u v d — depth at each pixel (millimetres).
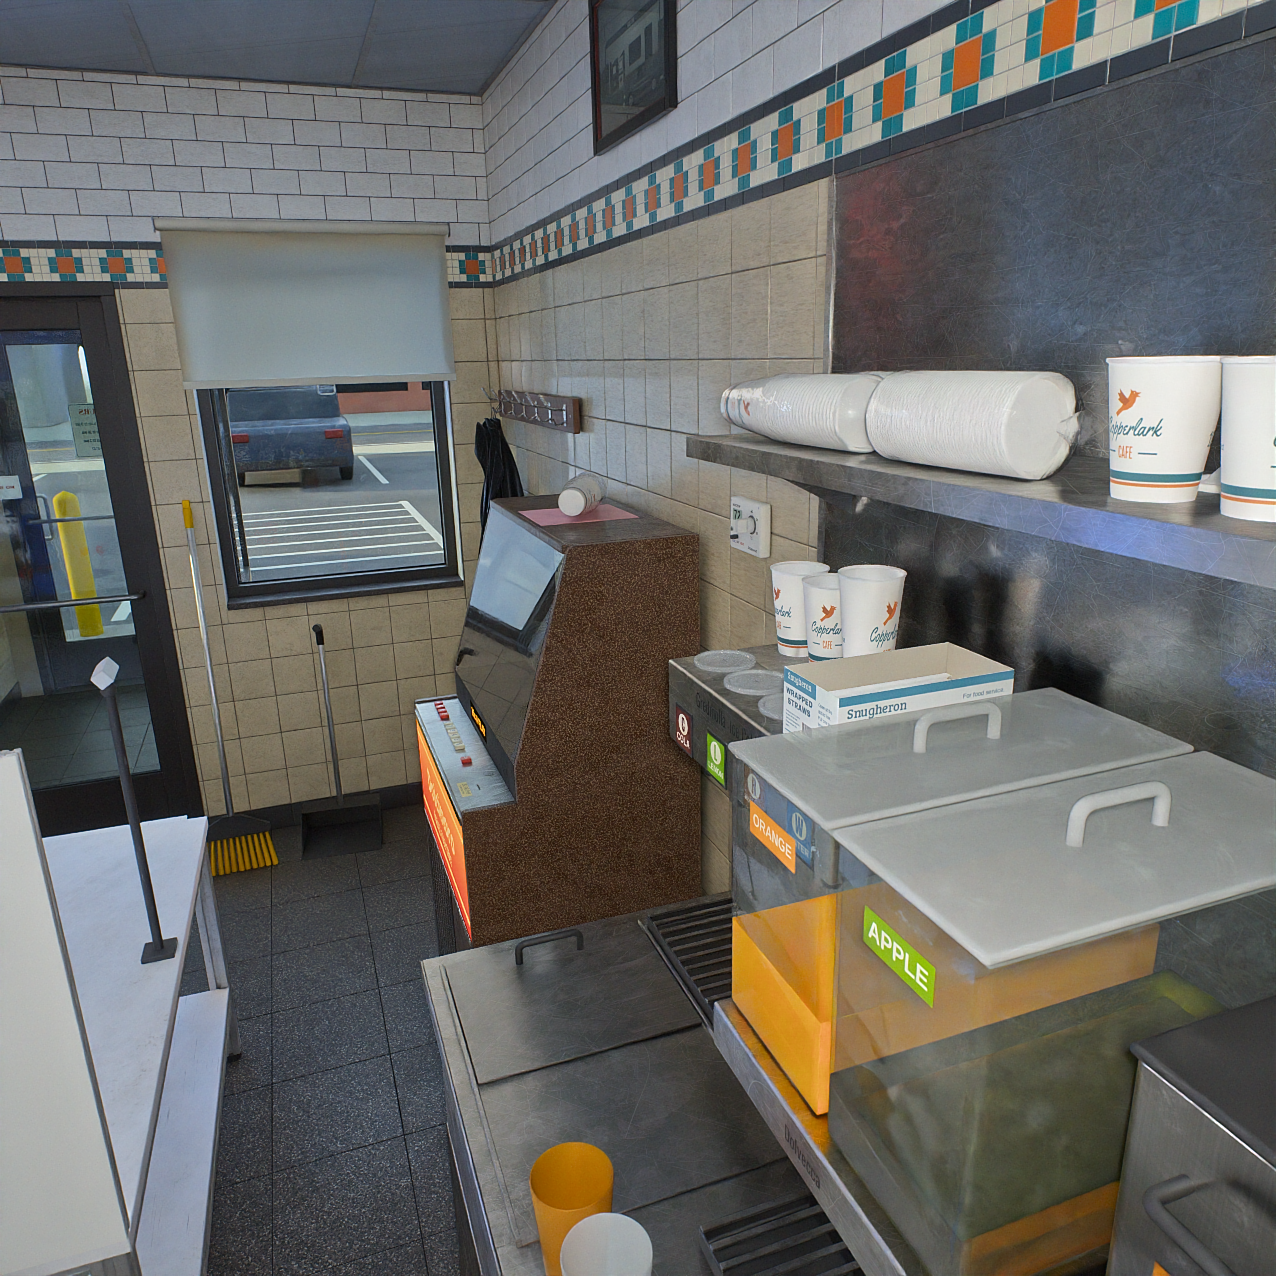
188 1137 2043
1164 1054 533
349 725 3880
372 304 3476
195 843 2312
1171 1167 528
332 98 3281
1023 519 788
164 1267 1750
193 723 3669
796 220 1551
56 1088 1181
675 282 2033
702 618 2117
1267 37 810
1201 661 947
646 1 1979
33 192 3064
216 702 3502
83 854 2274
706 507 2023
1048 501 760
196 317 3294
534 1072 1274
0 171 3021
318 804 3820
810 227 1515
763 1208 1033
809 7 1443
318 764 3879
